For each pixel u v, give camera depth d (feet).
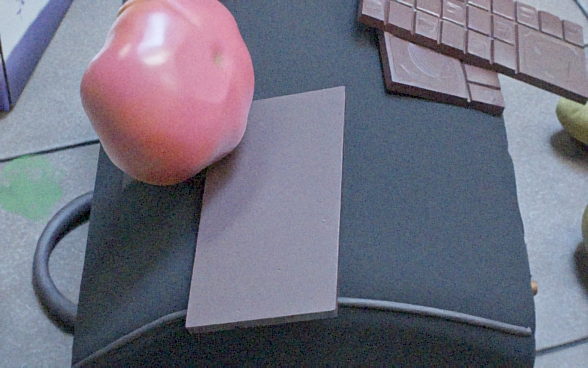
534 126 3.441
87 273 2.442
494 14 2.691
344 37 2.564
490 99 2.513
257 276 2.105
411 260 2.178
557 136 3.417
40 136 3.366
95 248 2.469
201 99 2.148
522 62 2.598
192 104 2.135
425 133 2.411
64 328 2.931
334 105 2.332
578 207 3.237
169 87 2.111
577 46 2.725
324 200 2.178
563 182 3.298
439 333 2.144
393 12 2.553
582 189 3.282
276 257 2.121
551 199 3.254
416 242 2.214
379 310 2.125
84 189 3.237
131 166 2.170
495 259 2.241
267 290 2.078
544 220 3.203
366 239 2.196
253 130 2.349
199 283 2.131
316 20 2.597
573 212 3.225
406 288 2.138
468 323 2.148
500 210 2.337
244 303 2.073
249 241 2.163
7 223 3.150
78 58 3.586
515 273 2.239
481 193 2.347
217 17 2.231
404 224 2.239
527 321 2.183
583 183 3.297
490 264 2.227
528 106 3.496
